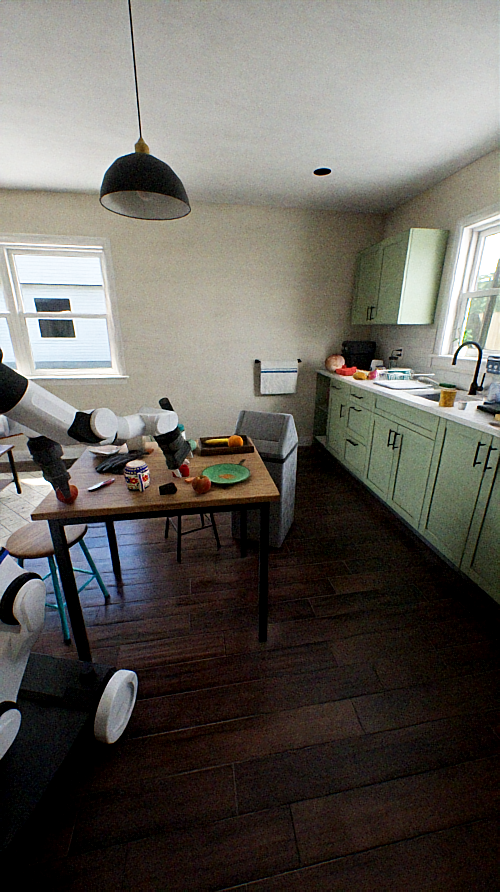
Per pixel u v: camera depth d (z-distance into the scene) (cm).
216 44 137.0
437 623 160.9
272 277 338.8
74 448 360.0
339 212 329.9
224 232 318.6
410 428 217.9
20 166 242.0
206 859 89.1
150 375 349.4
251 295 340.9
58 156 227.5
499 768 107.9
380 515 253.8
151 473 140.7
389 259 280.9
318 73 152.3
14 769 93.5
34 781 91.0
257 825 95.2
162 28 129.8
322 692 130.1
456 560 184.1
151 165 103.7
